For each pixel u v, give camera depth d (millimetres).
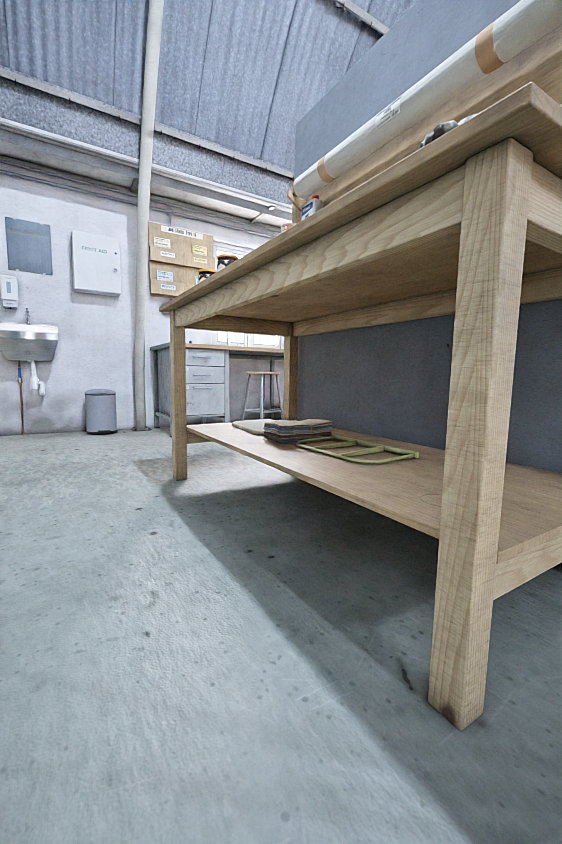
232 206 3605
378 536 1224
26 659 678
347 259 723
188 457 2340
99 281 3123
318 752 519
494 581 554
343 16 2913
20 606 831
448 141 481
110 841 417
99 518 1339
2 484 1724
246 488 1719
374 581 954
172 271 3510
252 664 674
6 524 1274
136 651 702
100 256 3107
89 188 3141
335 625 783
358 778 486
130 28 2486
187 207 3533
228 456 2385
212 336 3899
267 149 3275
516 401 1164
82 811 445
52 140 2597
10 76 2319
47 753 512
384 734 546
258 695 609
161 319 3566
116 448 2584
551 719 574
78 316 3201
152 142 2766
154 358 3485
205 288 1289
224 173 3204
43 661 674
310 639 741
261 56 2868
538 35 978
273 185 3445
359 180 1650
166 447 2646
